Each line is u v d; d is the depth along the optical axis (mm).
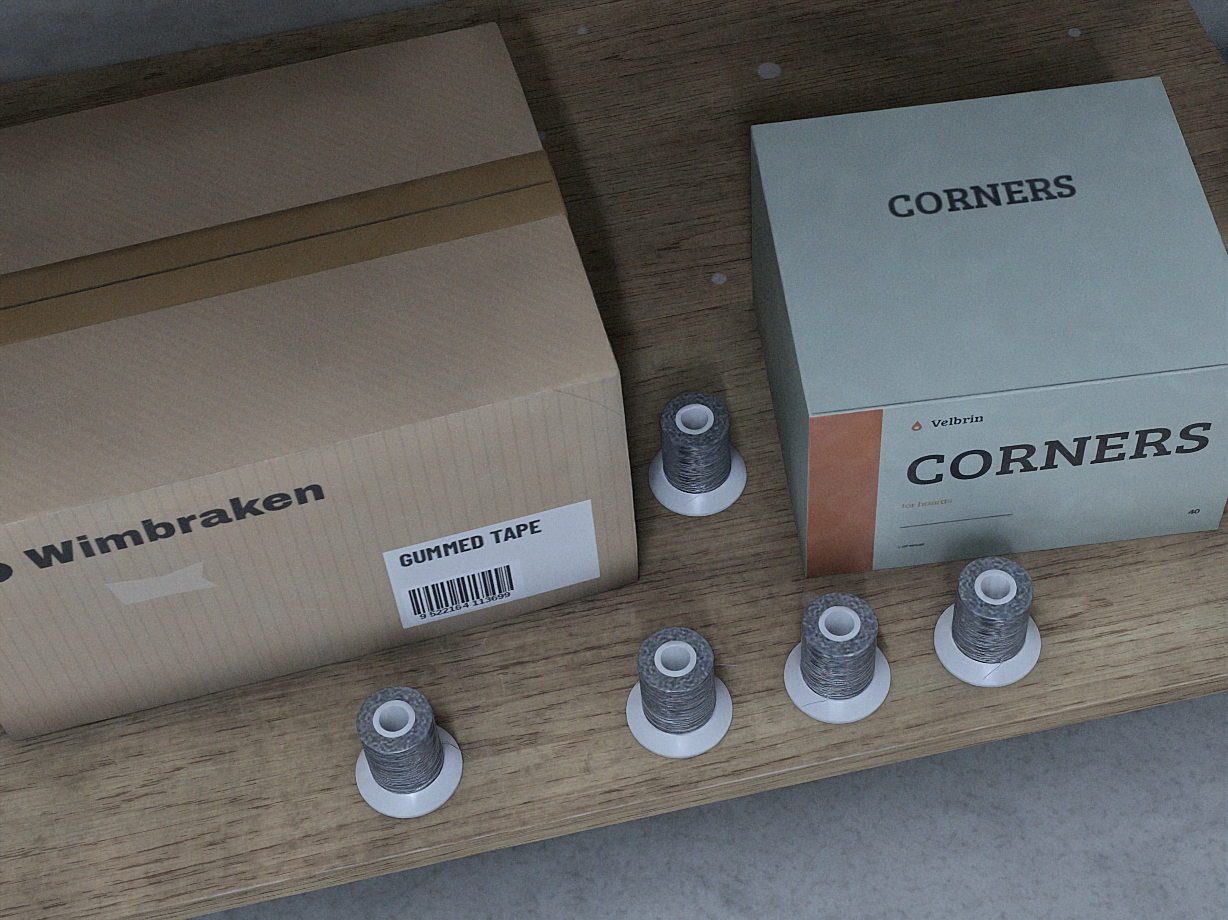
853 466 1004
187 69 1351
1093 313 996
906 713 1030
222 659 1039
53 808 1029
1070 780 1244
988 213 1040
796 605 1072
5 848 1018
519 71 1330
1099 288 1005
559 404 949
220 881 999
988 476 1023
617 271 1220
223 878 1000
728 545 1098
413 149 1038
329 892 1232
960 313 1001
